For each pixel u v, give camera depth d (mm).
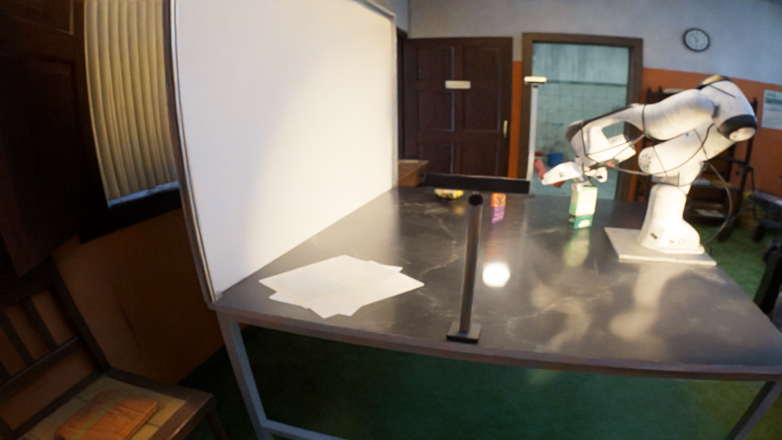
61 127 821
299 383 1611
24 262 646
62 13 748
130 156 1246
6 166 605
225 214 986
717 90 828
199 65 817
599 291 968
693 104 828
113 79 1116
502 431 1314
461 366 1717
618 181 4149
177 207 1409
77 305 1041
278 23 1054
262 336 1965
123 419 822
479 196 688
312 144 1353
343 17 1415
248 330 1931
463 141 4101
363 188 1830
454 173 4257
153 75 1264
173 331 1441
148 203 1275
